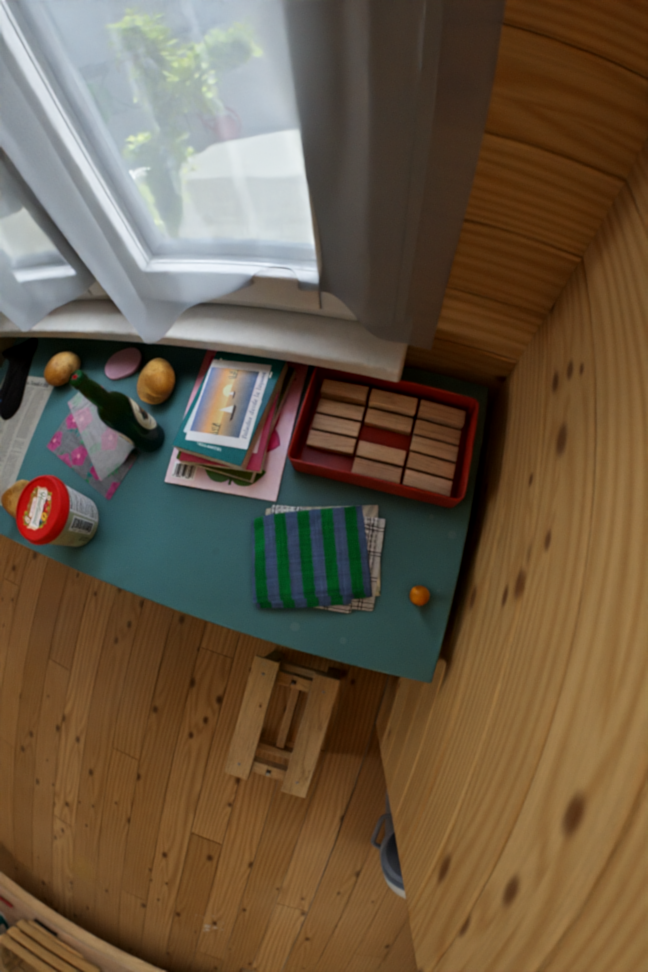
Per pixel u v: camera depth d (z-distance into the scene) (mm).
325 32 139
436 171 211
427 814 409
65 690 1179
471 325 524
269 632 568
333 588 558
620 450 244
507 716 317
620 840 123
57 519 512
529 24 114
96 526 621
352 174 255
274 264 465
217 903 963
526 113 202
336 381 611
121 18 106
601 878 116
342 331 549
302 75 181
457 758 396
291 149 276
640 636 178
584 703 211
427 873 321
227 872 999
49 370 641
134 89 177
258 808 1057
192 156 273
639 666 170
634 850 107
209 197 331
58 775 1103
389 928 903
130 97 185
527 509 420
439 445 592
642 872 93
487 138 244
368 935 899
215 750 1111
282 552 574
